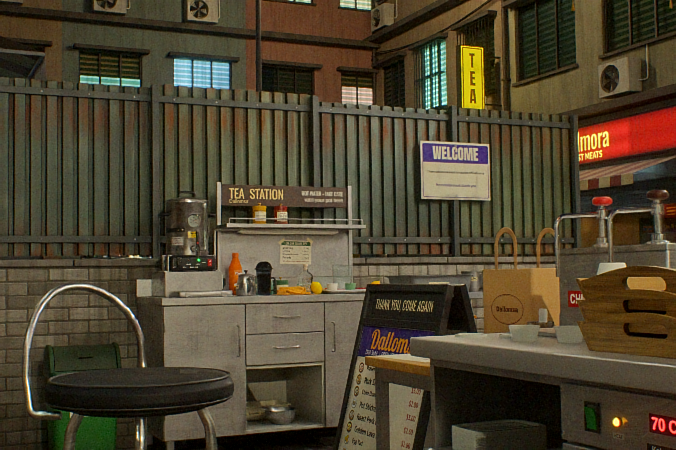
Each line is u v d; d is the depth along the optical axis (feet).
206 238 17.816
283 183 20.173
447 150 21.608
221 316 16.810
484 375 6.785
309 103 20.453
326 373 17.594
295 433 19.531
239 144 19.731
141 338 6.796
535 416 6.950
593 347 5.252
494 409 6.805
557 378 5.368
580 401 5.078
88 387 5.582
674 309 4.661
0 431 17.155
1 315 17.260
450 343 6.169
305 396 18.353
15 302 17.376
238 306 16.952
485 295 9.016
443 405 6.631
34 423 17.393
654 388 4.493
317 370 17.834
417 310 10.007
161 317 16.490
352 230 20.716
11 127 17.927
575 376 5.021
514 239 8.600
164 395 5.580
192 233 17.569
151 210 18.813
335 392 17.649
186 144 19.257
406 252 21.314
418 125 21.556
